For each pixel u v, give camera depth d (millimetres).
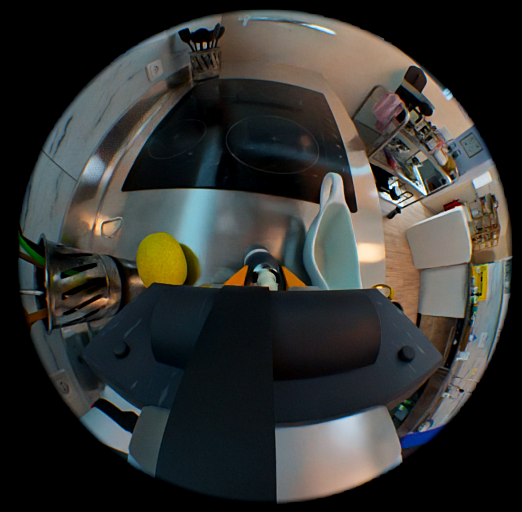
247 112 287
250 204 257
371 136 769
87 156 120
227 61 383
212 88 297
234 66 363
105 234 210
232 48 281
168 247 174
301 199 271
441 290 931
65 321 59
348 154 312
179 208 240
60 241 100
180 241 233
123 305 201
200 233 239
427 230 1039
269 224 256
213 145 260
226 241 243
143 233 225
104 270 159
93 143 118
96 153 137
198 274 231
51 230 73
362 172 309
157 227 230
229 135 268
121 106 128
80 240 163
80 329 136
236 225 249
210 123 268
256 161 265
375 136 783
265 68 381
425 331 1026
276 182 263
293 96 328
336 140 309
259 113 290
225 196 253
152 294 56
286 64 439
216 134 265
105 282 154
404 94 246
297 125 298
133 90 119
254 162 264
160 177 237
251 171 260
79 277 98
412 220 1455
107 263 174
